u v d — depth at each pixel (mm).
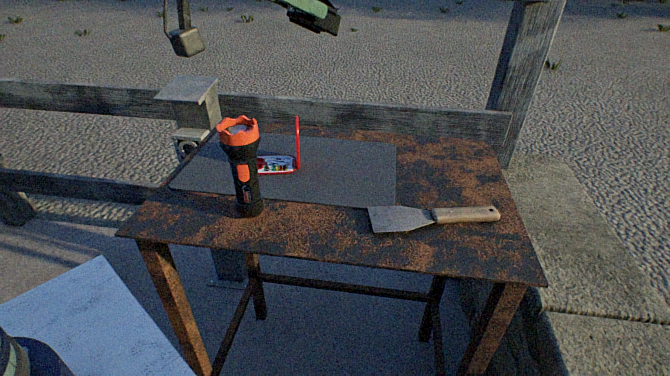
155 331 452
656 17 6188
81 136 2273
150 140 2243
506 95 948
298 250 502
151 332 450
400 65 3578
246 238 519
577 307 680
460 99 2877
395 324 1213
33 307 476
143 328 455
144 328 455
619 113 2717
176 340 1152
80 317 465
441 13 5947
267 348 1136
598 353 604
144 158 2068
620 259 782
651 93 3089
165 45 4058
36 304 480
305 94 2905
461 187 632
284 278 1093
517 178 1036
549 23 837
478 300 1090
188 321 680
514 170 1070
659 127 2531
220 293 1304
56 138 2248
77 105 1127
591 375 573
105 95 1091
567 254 792
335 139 761
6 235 1525
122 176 1916
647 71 3605
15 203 1531
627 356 600
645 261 1475
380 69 3463
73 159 2048
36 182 1356
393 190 615
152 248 551
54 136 2269
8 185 1388
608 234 847
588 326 646
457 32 4824
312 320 1220
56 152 2108
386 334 1182
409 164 691
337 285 1075
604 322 653
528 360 767
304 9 420
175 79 947
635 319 670
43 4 6192
